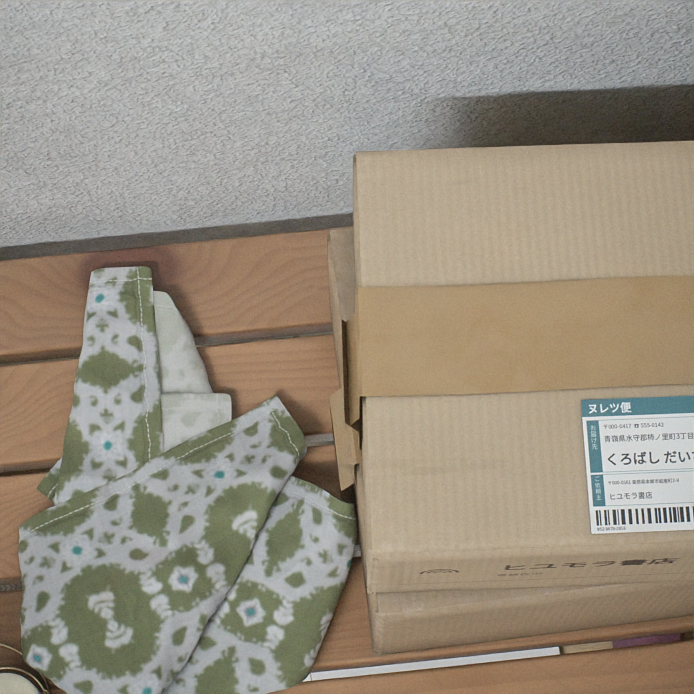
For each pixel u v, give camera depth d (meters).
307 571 0.921
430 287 0.784
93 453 0.961
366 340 0.775
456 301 0.781
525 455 0.757
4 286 1.012
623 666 0.930
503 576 0.795
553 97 0.937
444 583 0.806
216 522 0.932
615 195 0.799
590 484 0.751
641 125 0.982
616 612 0.894
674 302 0.779
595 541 0.744
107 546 0.937
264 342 0.998
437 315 0.779
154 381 0.978
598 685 0.926
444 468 0.755
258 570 0.930
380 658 0.934
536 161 0.806
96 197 1.001
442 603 0.825
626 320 0.777
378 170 0.805
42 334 1.002
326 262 1.015
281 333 1.011
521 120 0.961
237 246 1.019
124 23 0.819
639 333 0.774
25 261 1.018
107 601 0.920
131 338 0.986
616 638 0.945
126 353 0.983
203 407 0.974
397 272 0.788
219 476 0.946
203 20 0.824
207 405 0.974
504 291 0.782
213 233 1.068
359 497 0.865
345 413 0.806
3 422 0.983
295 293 1.008
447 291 0.783
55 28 0.817
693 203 0.797
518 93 0.929
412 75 0.898
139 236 1.060
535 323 0.777
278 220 1.059
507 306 0.780
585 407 0.763
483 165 0.805
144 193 1.002
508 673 0.929
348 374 0.816
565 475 0.753
